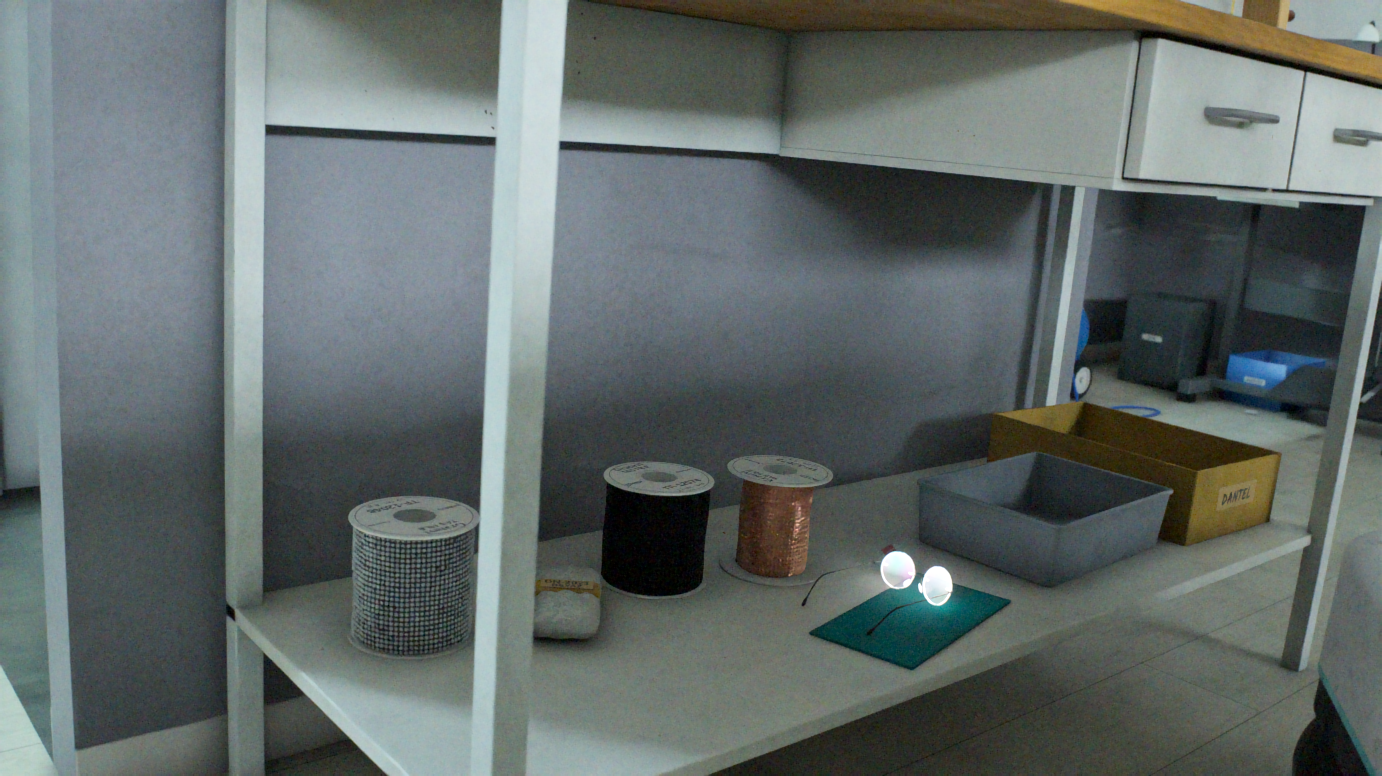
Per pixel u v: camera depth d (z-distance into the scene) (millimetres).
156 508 1233
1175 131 1264
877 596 1415
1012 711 1636
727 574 1458
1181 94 1257
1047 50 1295
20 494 2174
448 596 1178
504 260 790
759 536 1448
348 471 1365
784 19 1428
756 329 1729
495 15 1310
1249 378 3891
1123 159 1250
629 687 1146
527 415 813
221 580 1294
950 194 1945
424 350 1396
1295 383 3729
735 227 1664
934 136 1420
